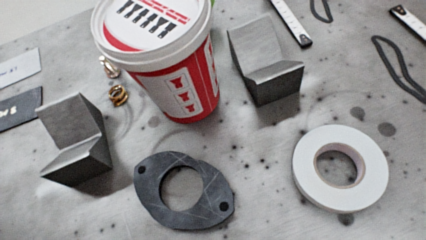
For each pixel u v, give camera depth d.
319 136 0.249
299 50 0.316
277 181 0.252
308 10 0.342
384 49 0.297
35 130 0.330
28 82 0.370
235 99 0.301
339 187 0.226
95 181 0.285
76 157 0.249
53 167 0.249
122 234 0.255
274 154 0.264
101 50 0.200
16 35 1.839
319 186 0.229
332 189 0.226
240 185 0.256
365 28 0.314
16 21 1.914
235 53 0.295
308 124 0.272
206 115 0.294
